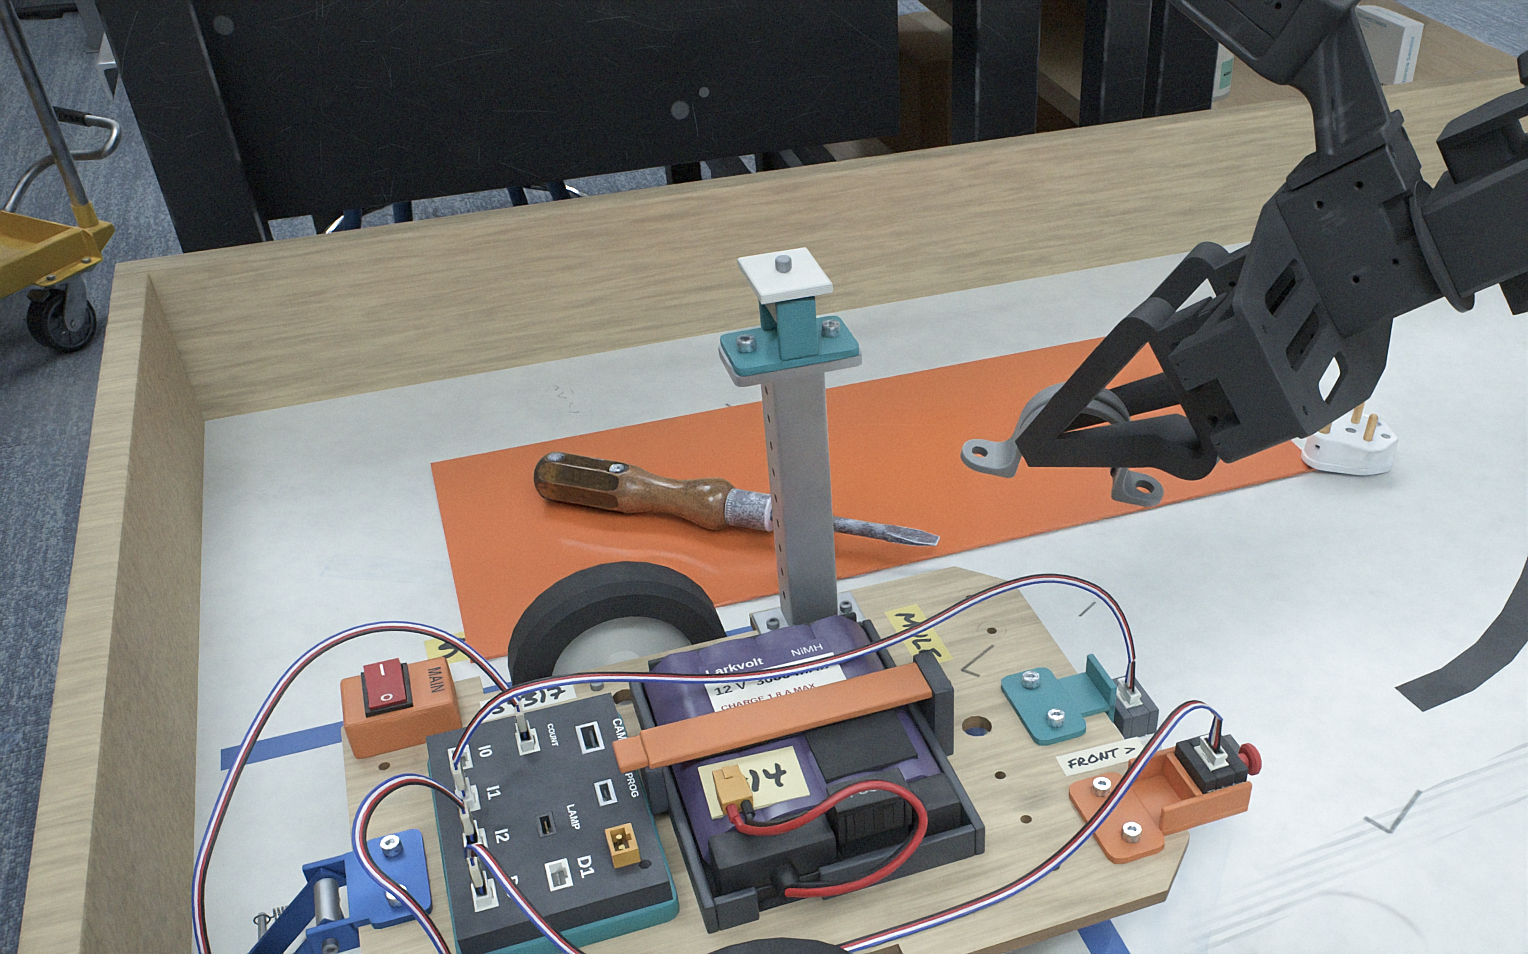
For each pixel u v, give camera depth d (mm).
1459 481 793
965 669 582
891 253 938
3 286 1854
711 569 722
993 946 474
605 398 859
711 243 887
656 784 498
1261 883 567
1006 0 1000
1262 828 590
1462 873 572
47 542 1624
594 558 729
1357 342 433
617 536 744
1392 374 887
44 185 2428
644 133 1014
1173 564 732
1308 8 373
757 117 1037
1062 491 779
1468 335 928
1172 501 773
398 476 792
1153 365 888
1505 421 844
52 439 1796
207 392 827
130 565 587
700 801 495
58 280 1903
